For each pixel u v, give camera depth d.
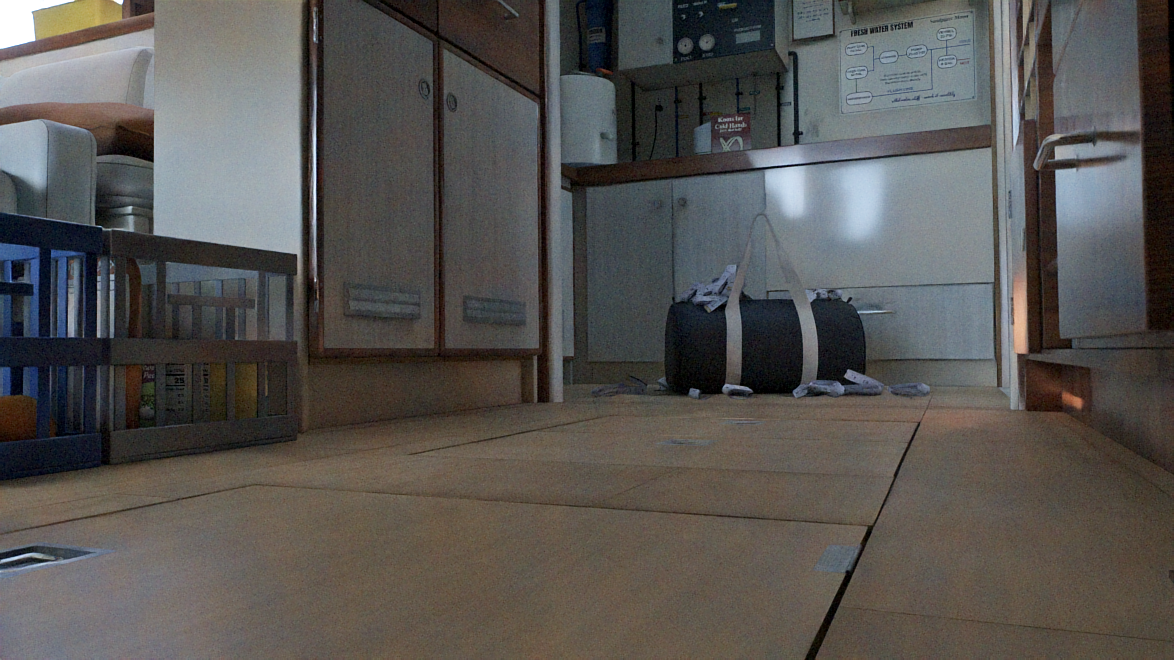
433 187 1.478
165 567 0.444
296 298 1.200
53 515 0.591
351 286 1.270
